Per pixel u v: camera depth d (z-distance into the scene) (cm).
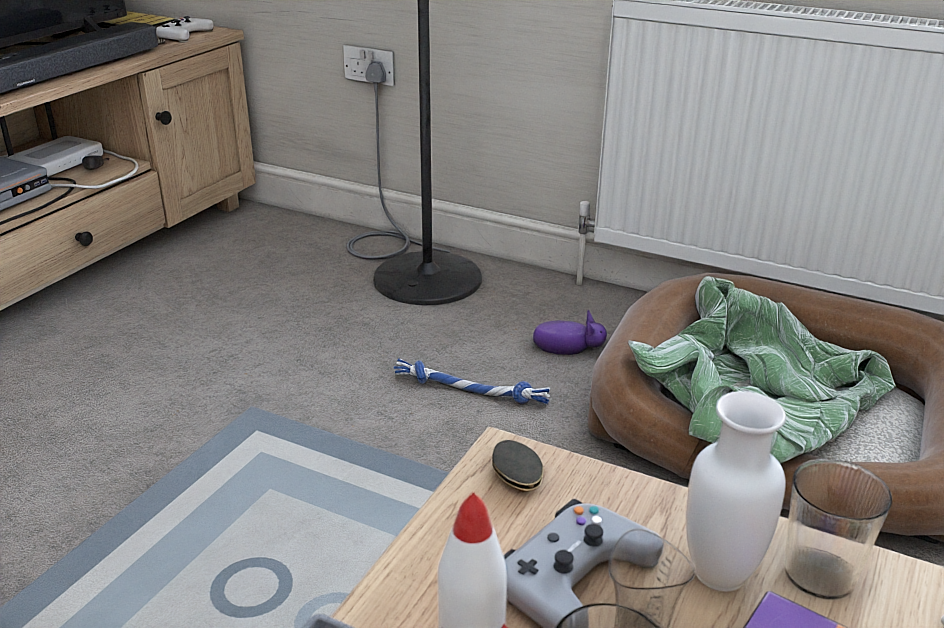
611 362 171.1
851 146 184.7
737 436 74.9
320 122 253.3
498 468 94.2
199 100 240.9
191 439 175.6
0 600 140.9
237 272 235.3
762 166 194.2
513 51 218.4
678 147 201.0
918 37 170.7
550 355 202.6
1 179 204.3
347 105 246.7
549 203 232.0
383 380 193.5
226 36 242.6
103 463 169.2
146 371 195.5
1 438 175.3
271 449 171.9
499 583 68.0
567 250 233.9
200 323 213.0
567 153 223.7
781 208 196.8
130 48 219.9
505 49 219.1
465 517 65.8
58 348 203.1
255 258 242.3
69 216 211.3
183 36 234.2
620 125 204.6
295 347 204.4
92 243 219.1
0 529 154.1
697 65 191.3
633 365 169.3
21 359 199.1
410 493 161.6
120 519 155.3
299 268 237.6
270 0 243.1
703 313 185.1
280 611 138.4
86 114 235.2
